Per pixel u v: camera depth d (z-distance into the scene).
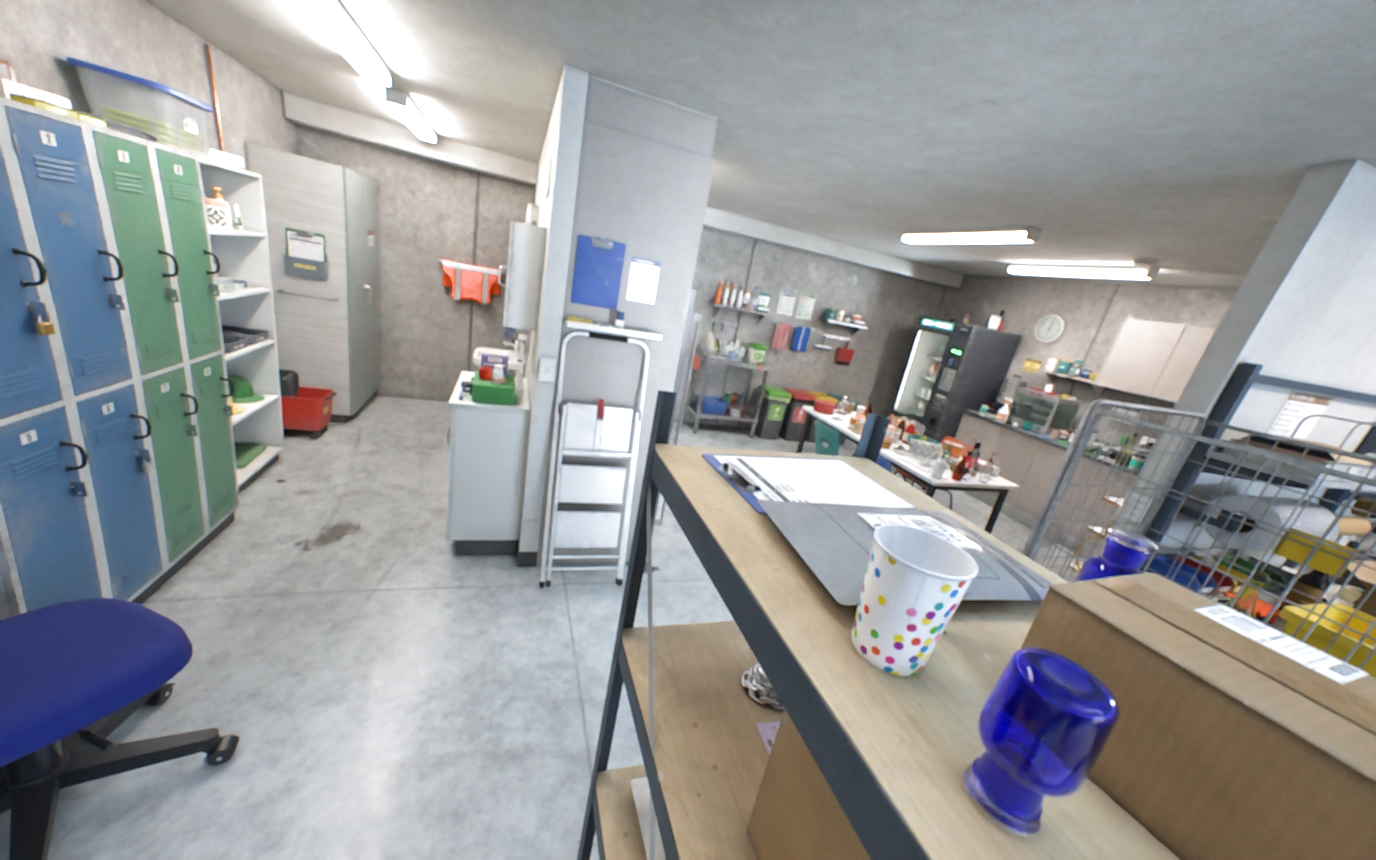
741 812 0.726
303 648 2.044
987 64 1.457
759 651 0.501
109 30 2.416
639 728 0.859
